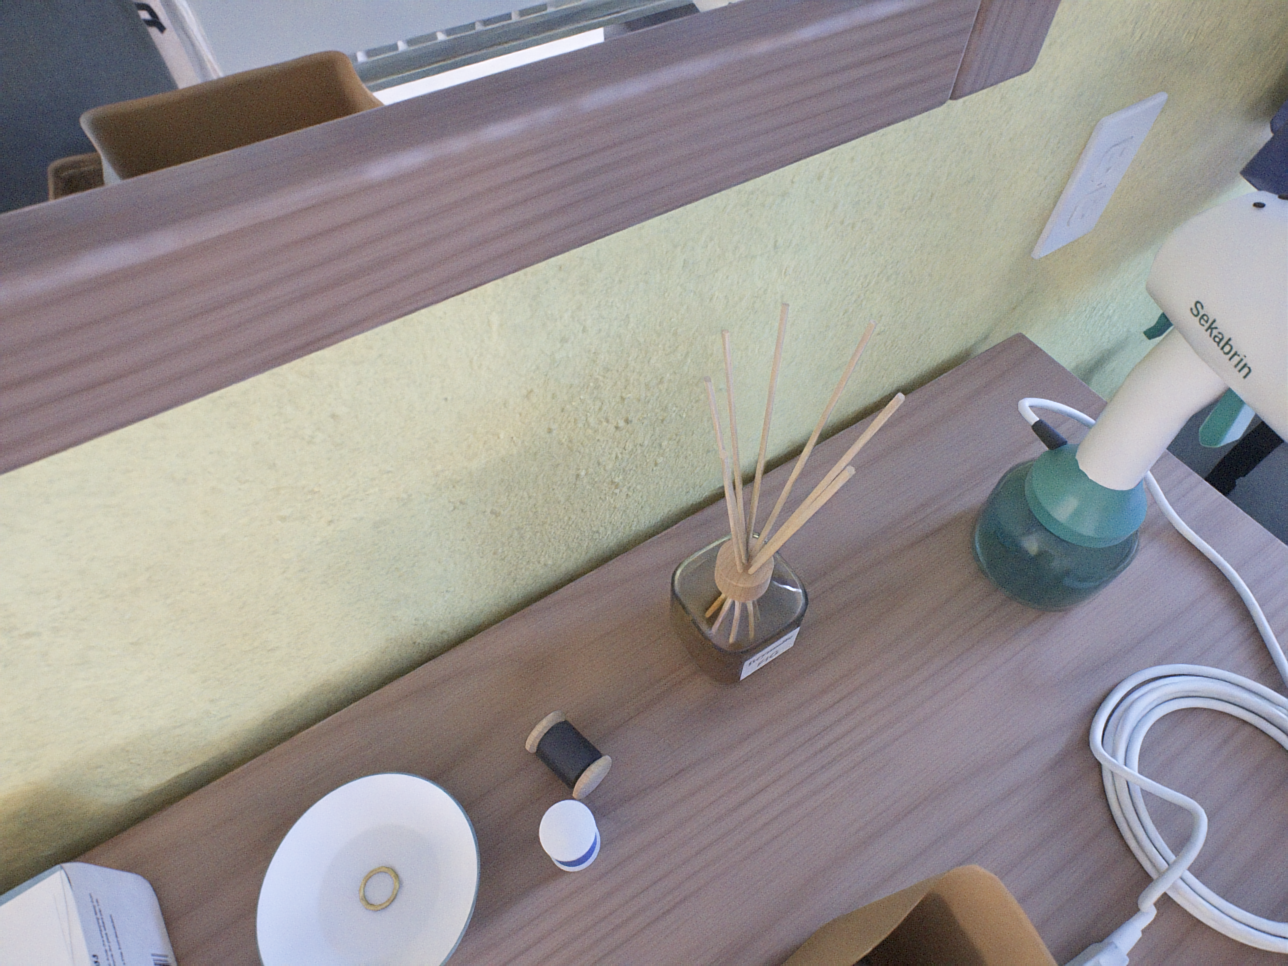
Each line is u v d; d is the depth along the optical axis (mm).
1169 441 401
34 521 270
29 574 284
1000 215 518
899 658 482
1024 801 435
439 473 377
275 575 362
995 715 463
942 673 477
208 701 402
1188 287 322
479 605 493
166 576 323
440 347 320
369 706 456
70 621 311
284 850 390
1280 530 756
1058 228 574
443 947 369
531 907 399
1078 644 491
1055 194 543
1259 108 646
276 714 448
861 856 417
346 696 479
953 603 505
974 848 420
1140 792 429
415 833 410
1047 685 474
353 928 384
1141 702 458
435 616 472
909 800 434
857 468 565
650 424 455
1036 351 639
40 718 341
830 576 514
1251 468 765
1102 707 462
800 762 444
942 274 531
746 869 412
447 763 439
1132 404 390
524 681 468
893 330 550
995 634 493
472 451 379
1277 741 459
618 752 445
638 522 537
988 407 602
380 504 368
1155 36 467
